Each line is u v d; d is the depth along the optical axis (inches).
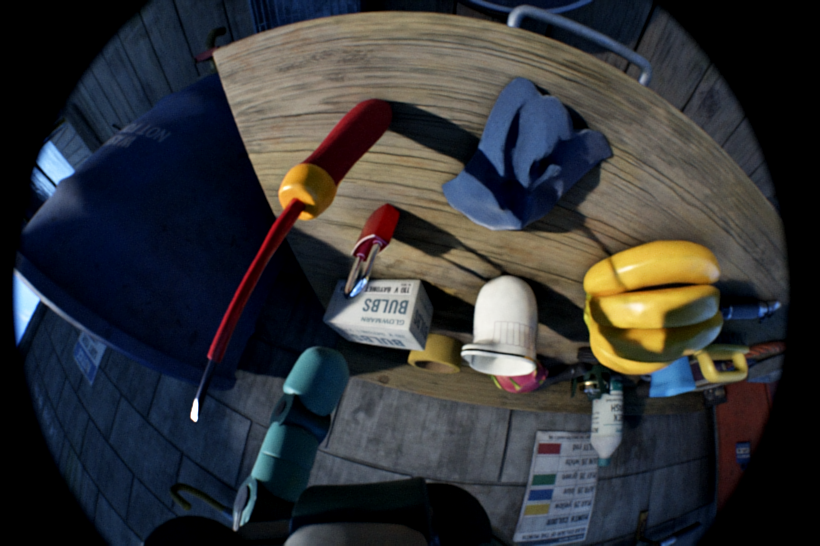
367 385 23.35
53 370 15.95
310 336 25.61
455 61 3.47
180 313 9.29
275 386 22.61
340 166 3.37
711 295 3.66
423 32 3.02
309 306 27.35
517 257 8.37
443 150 5.60
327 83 4.35
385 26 2.99
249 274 2.44
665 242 4.66
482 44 2.99
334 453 19.93
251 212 13.40
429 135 5.31
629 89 2.45
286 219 2.84
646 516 12.49
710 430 16.19
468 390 21.25
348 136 3.55
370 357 22.61
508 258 8.56
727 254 3.73
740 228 2.80
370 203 7.90
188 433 18.43
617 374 16.70
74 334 20.97
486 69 3.46
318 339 25.49
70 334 20.73
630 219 5.14
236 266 13.04
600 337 7.07
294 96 4.69
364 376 21.71
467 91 4.04
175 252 8.73
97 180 5.17
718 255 4.02
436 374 21.99
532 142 3.91
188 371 9.47
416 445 20.55
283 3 14.11
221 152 10.59
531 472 18.48
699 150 2.39
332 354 3.41
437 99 4.39
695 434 16.72
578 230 6.37
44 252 3.10
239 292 2.33
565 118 3.35
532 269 8.68
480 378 21.80
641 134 3.09
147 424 17.60
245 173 12.32
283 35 3.12
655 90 13.92
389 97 4.56
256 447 19.16
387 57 3.65
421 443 20.65
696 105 11.34
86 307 4.59
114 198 5.83
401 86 4.26
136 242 6.89
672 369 7.06
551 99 3.26
